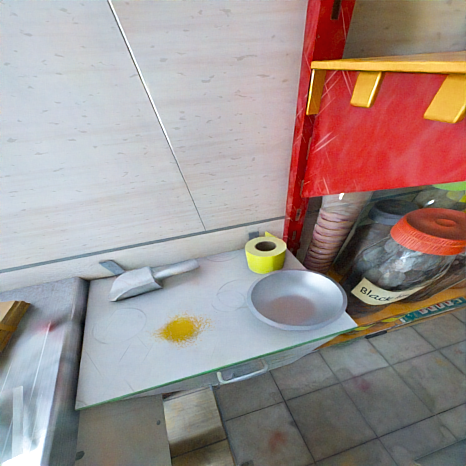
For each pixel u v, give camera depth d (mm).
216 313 286
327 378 1023
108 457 255
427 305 424
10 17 118
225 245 358
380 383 998
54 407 200
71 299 289
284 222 345
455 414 903
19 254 259
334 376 1028
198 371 234
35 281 308
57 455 183
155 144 194
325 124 190
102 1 121
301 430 887
